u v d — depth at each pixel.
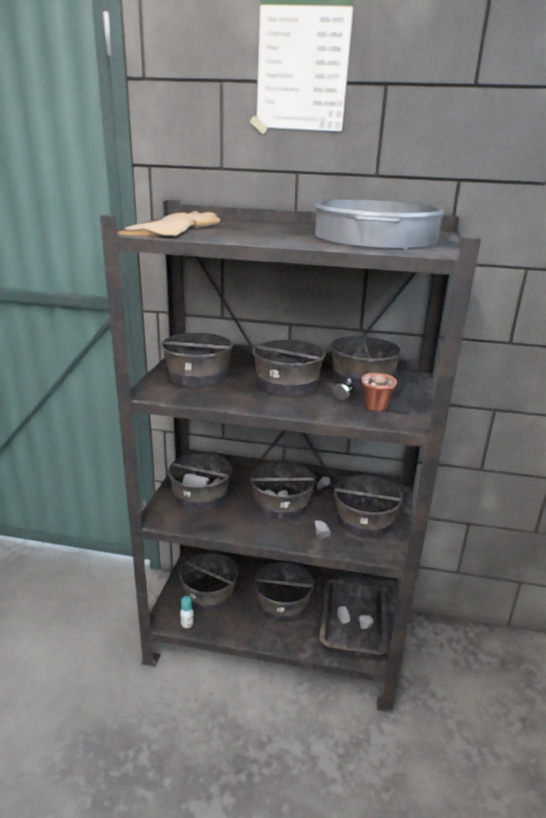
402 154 1.350
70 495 2.058
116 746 1.476
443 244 1.206
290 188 1.431
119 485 1.995
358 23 1.257
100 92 1.432
